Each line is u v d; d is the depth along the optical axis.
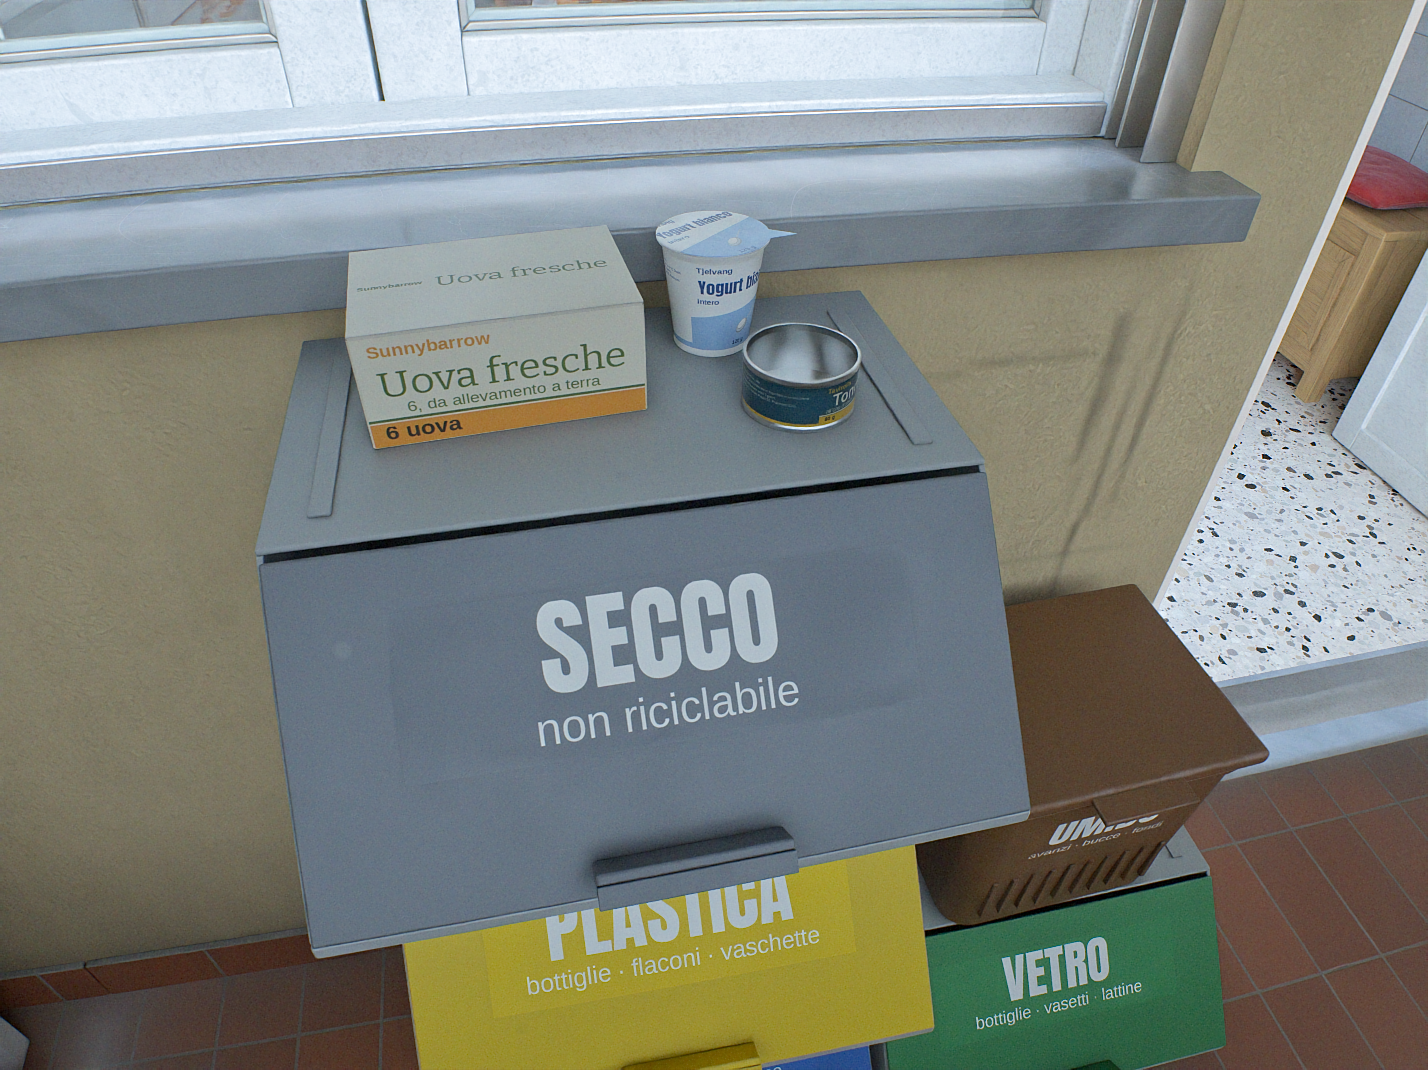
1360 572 1.761
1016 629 0.889
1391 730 1.470
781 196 0.630
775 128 0.684
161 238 0.567
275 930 1.111
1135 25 0.688
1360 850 1.304
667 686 0.472
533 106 0.659
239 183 0.635
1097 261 0.731
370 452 0.505
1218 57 0.648
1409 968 1.170
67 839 0.923
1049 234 0.648
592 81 0.695
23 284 0.522
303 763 0.440
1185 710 0.816
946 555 0.501
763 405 0.523
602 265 0.526
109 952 1.072
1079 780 0.759
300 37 0.632
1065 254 0.720
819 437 0.523
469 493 0.479
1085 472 0.885
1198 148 0.682
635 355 0.514
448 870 0.450
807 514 0.489
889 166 0.680
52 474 0.657
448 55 0.661
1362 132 0.723
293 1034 1.094
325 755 0.442
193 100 0.643
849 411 0.535
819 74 0.726
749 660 0.480
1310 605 1.689
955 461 0.509
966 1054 0.913
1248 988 1.154
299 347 0.638
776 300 0.648
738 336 0.584
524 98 0.674
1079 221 0.646
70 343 0.599
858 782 0.488
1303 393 2.223
